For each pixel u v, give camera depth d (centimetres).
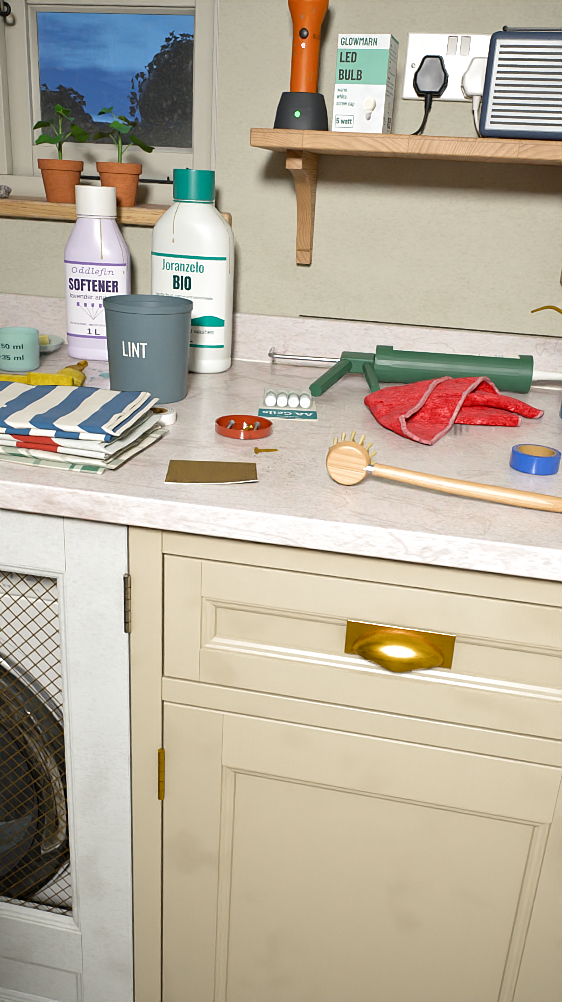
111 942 101.3
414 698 81.1
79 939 102.2
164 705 87.4
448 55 117.7
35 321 142.4
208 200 119.5
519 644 77.2
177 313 104.4
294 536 74.9
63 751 101.9
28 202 135.3
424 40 117.7
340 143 106.8
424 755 83.1
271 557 79.0
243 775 89.6
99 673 87.7
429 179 124.6
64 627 87.0
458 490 78.6
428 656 77.4
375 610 78.7
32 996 108.6
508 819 84.2
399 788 85.1
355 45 103.8
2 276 143.4
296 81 112.5
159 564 81.7
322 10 109.5
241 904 96.1
